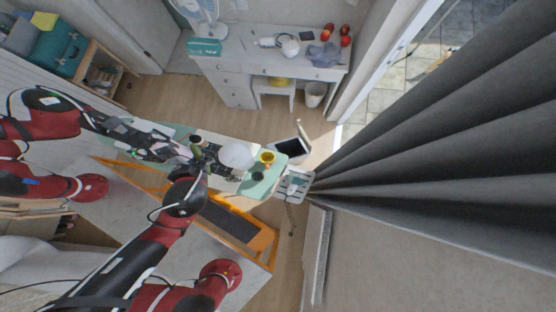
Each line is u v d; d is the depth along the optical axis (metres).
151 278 1.083
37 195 0.624
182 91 1.968
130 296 0.283
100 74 1.822
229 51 1.200
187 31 2.125
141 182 1.767
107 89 1.785
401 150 0.363
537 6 0.137
